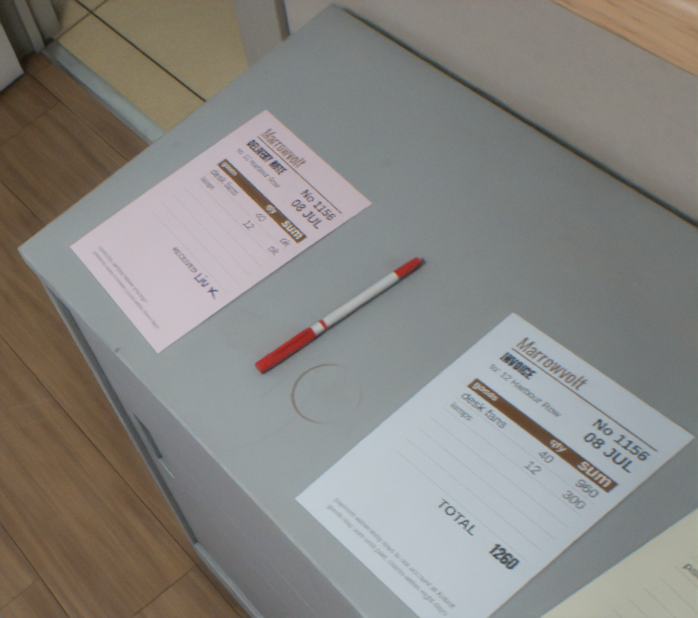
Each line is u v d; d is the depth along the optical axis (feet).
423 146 2.936
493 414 2.511
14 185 6.798
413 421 2.563
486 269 2.702
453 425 2.528
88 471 5.652
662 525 2.291
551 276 2.639
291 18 3.686
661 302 2.523
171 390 2.817
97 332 2.981
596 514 2.336
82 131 6.835
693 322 2.478
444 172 2.876
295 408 2.680
